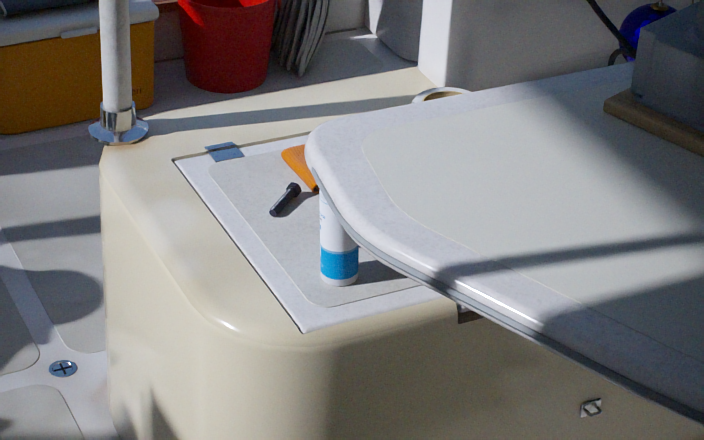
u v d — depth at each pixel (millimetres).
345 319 1740
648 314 1307
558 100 1630
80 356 2386
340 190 1455
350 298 1771
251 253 1842
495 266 1358
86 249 2634
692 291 1340
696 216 1446
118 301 2056
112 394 2188
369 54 3325
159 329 1903
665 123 1568
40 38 2868
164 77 3185
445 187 1467
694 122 1562
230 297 1762
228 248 1847
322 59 3293
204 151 2040
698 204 1464
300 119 2128
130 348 2048
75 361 2375
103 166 2014
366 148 1522
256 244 1859
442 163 1505
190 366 1815
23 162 2868
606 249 1389
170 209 1914
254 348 1719
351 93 2201
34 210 2730
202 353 1776
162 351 1911
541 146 1544
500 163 1511
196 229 1879
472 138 1551
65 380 2335
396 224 1408
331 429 1786
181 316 1808
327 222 1746
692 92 1552
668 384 1232
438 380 1824
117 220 1979
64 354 2388
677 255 1387
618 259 1376
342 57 3306
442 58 2202
